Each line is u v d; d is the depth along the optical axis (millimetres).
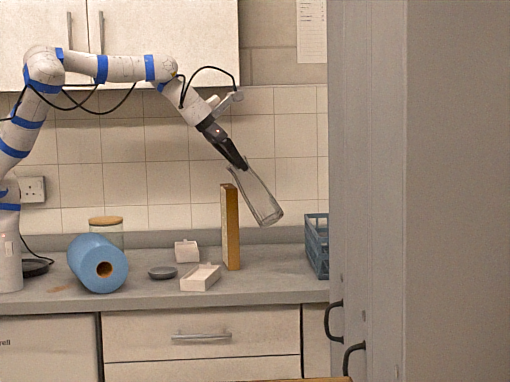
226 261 2336
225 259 2355
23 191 2561
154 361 2120
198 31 2266
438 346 1150
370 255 1409
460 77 1092
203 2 2254
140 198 2624
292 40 2585
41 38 2240
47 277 2277
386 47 1213
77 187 2605
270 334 2128
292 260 2419
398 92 1139
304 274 2243
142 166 2608
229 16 2265
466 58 1088
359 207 1512
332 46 1820
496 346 1156
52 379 2106
